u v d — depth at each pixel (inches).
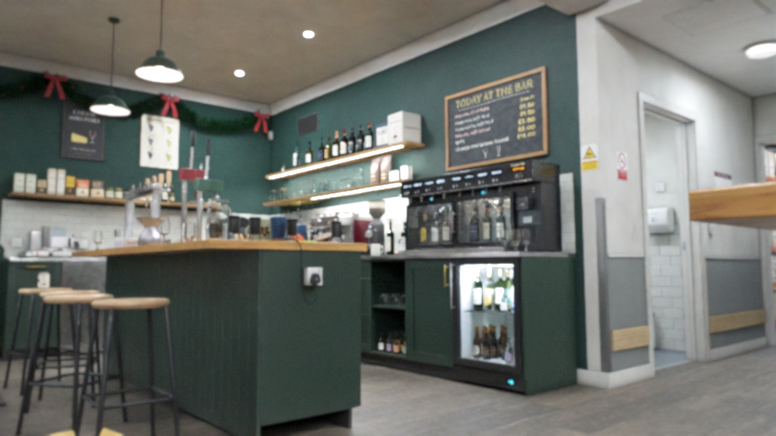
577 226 164.78
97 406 95.69
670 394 147.55
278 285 109.15
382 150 218.74
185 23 200.12
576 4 163.00
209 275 123.34
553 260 157.73
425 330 174.72
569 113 168.73
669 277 227.86
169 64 154.87
